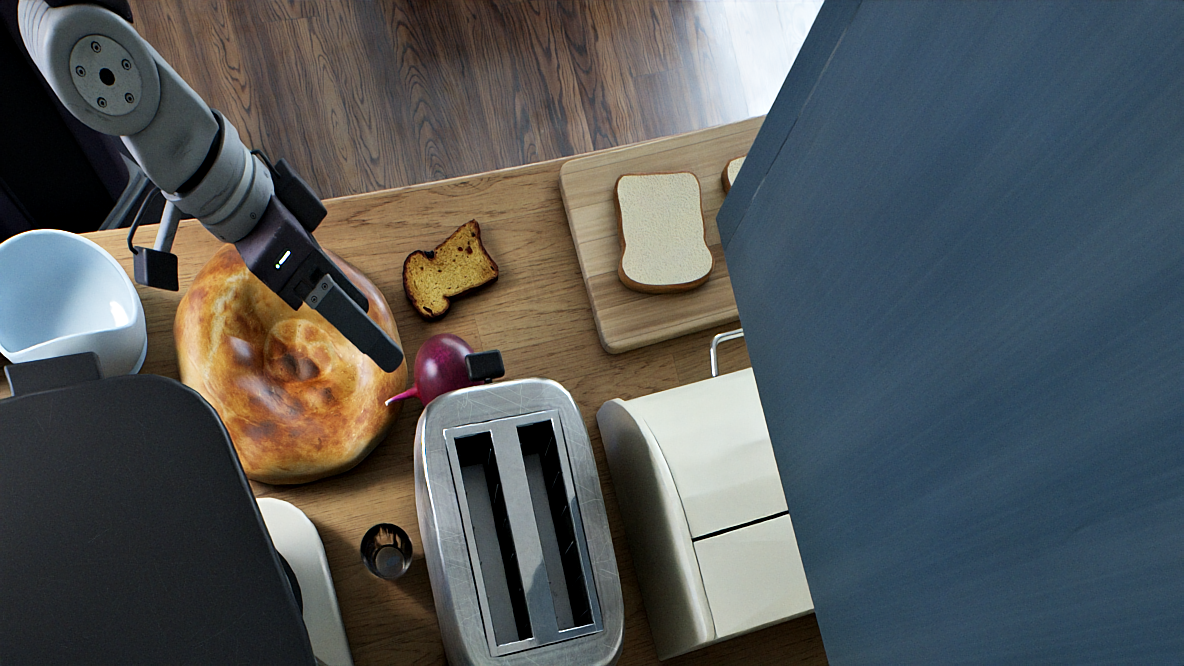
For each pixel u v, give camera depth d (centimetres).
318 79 187.8
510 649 74.6
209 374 85.8
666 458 81.6
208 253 91.5
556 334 97.6
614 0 201.3
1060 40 27.8
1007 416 33.0
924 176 34.5
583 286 98.6
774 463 82.3
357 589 91.4
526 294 97.3
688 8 204.4
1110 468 29.3
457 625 74.2
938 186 33.9
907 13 33.7
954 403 35.6
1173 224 25.6
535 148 195.3
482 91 194.1
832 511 46.7
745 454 82.3
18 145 129.6
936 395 36.5
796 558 80.9
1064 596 32.5
